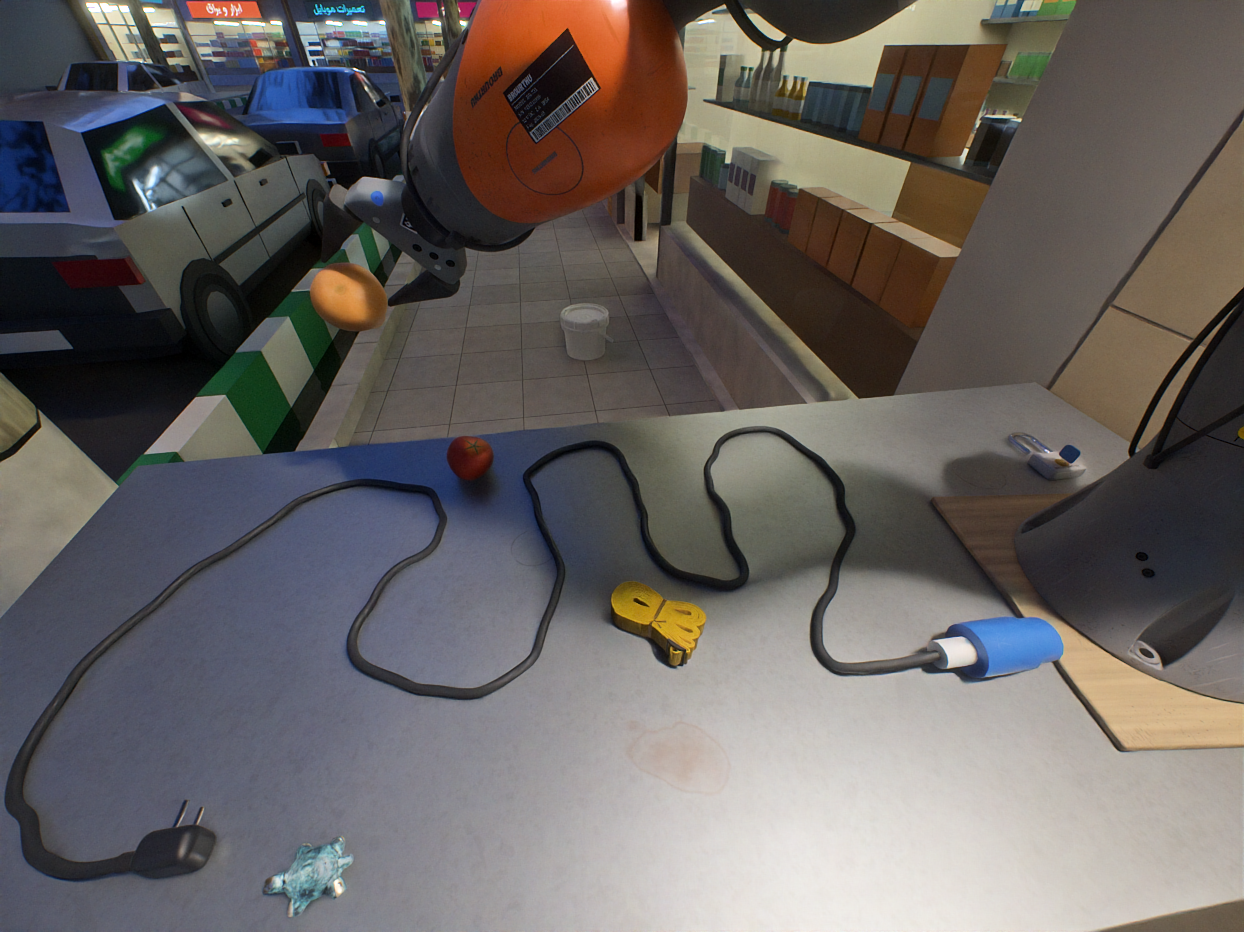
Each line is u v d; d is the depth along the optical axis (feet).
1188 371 2.338
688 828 1.243
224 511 2.109
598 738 1.406
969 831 1.235
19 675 1.564
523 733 1.418
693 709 1.465
